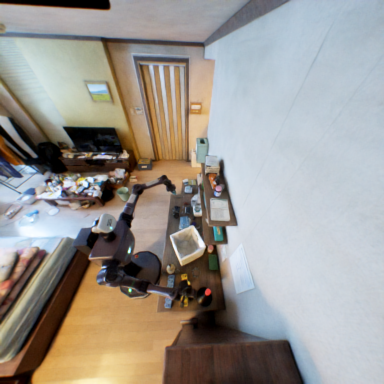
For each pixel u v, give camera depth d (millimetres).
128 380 1238
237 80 789
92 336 1423
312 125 317
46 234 2195
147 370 1280
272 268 469
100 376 1248
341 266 258
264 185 516
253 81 598
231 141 902
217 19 836
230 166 926
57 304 1449
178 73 2522
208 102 2804
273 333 466
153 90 2693
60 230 2252
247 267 663
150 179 3248
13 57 2162
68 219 2404
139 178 3262
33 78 2356
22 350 1172
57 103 2605
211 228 1078
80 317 1522
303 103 341
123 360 1318
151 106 2883
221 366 357
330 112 277
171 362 359
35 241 1568
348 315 247
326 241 286
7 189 2870
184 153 3743
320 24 297
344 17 251
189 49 2238
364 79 223
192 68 2411
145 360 1322
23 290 1249
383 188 202
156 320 1524
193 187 2195
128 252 1023
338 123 262
